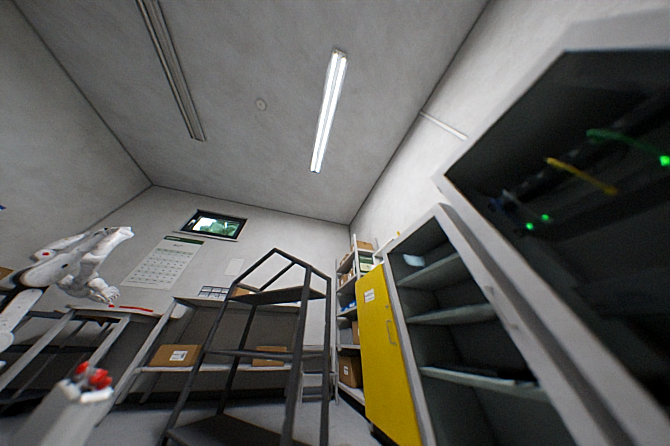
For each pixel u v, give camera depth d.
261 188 2.974
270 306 1.823
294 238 3.121
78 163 1.922
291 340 2.030
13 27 1.330
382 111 1.950
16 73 1.395
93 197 2.131
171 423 0.868
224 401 1.108
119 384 1.108
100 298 1.274
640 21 0.317
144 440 0.878
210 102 1.899
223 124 2.095
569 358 0.410
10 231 1.538
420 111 1.919
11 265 1.581
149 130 2.163
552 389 0.380
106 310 1.215
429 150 1.646
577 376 0.380
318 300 2.470
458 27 1.408
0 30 1.277
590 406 0.337
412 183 1.812
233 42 1.507
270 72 1.678
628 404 0.257
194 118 2.032
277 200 3.222
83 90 1.807
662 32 0.291
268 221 3.203
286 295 1.179
